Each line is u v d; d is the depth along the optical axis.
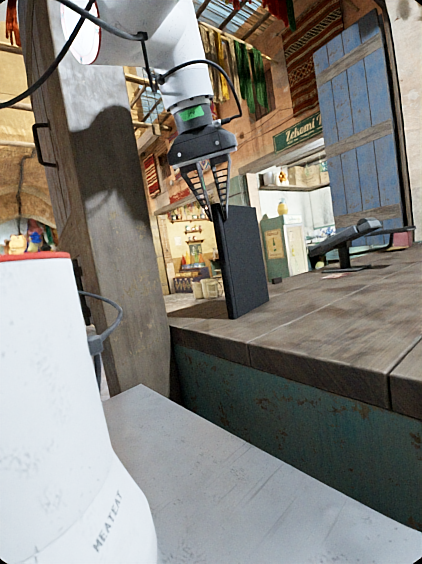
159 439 0.301
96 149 0.453
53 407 0.132
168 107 0.407
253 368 0.366
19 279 0.124
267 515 0.195
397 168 1.678
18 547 0.115
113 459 0.180
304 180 5.652
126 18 0.278
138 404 0.385
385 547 0.160
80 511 0.138
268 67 4.311
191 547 0.181
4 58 5.851
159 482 0.241
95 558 0.136
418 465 0.224
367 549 0.161
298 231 5.015
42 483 0.124
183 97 0.386
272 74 4.140
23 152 6.486
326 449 0.296
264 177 5.049
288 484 0.218
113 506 0.157
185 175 0.475
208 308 0.642
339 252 0.911
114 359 0.465
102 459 0.161
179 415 0.342
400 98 1.613
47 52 0.444
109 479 0.164
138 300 0.494
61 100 0.428
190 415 0.338
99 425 0.165
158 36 0.335
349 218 1.969
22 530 0.117
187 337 0.490
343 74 1.813
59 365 0.138
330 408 0.283
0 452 0.114
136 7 0.266
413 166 1.605
